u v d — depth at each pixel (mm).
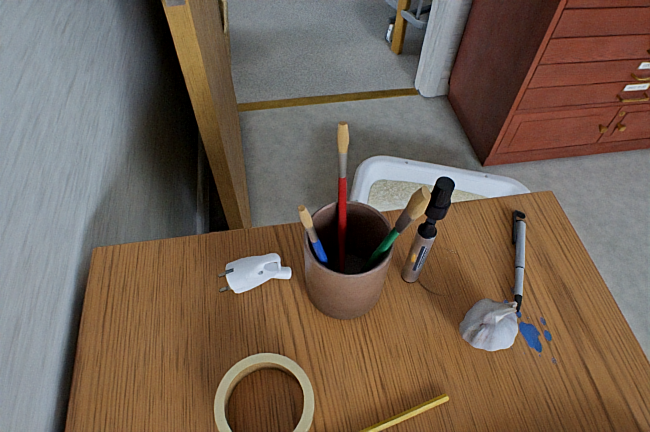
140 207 782
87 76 605
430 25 1637
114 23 747
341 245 454
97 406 407
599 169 1633
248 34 2120
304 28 2159
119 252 509
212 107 708
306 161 1624
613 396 421
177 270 497
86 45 612
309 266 407
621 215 1504
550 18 1110
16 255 391
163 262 502
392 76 1940
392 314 470
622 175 1618
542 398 420
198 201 1355
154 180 897
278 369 430
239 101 1819
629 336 458
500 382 429
